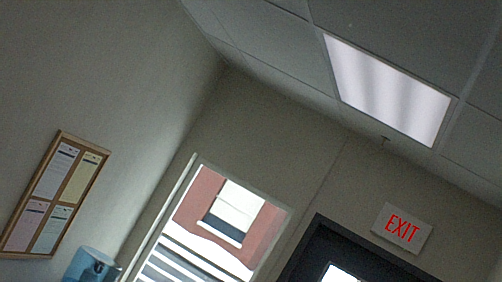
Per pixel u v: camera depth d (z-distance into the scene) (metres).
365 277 4.421
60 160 3.184
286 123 4.514
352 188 4.370
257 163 4.502
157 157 4.328
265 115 4.547
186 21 3.705
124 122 3.647
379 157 4.373
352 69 2.909
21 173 2.940
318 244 4.510
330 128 4.459
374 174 4.361
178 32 3.686
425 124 3.125
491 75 1.998
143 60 3.483
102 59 3.103
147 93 3.726
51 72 2.772
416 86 2.600
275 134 4.514
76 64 2.920
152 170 4.361
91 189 3.633
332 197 4.382
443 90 2.428
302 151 4.465
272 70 3.947
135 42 3.307
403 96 2.862
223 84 4.632
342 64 2.922
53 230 3.468
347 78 3.121
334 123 4.460
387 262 4.374
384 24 2.121
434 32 1.937
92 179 3.604
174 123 4.300
